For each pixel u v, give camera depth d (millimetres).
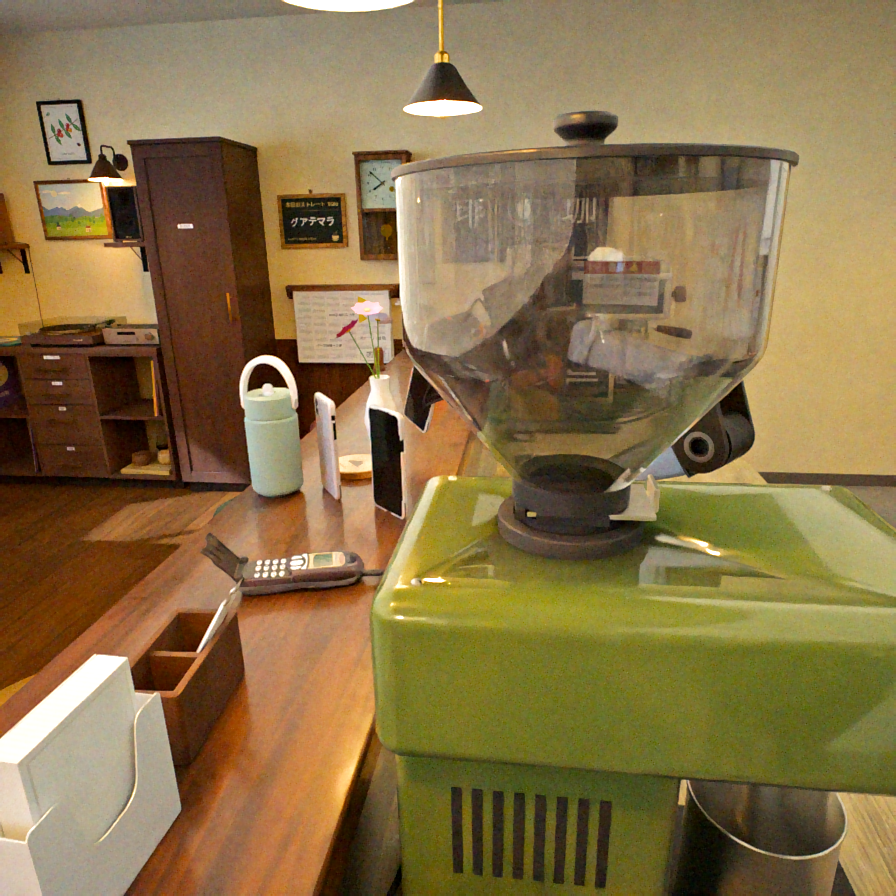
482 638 320
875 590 322
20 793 314
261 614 655
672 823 370
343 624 635
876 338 3432
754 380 3578
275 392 922
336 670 568
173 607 670
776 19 3058
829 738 312
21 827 321
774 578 335
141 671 495
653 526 396
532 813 376
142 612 663
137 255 3736
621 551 363
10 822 322
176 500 3682
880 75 3074
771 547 367
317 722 508
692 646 307
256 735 496
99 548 3131
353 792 448
